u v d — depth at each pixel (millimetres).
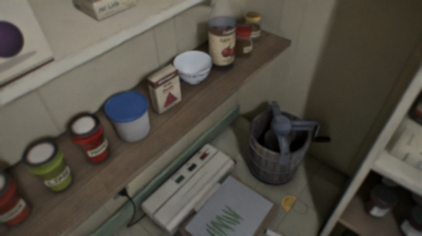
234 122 1410
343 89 997
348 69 945
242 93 1362
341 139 1123
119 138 694
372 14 808
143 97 669
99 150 614
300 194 1130
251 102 1354
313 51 994
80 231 938
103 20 460
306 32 972
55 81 640
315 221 1053
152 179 1137
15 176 624
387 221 884
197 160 1174
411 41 781
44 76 376
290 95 1172
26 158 534
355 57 908
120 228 1049
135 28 455
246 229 999
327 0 869
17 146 639
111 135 701
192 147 1217
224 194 1095
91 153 608
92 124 591
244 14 1099
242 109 1428
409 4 739
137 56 792
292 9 960
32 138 658
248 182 1173
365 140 1052
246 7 1078
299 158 1047
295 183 1165
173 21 839
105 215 1004
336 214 893
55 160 546
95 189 597
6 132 606
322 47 963
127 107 648
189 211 1033
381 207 843
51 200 582
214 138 1341
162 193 1072
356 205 923
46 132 679
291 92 1159
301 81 1097
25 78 359
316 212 1077
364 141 1057
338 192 1133
